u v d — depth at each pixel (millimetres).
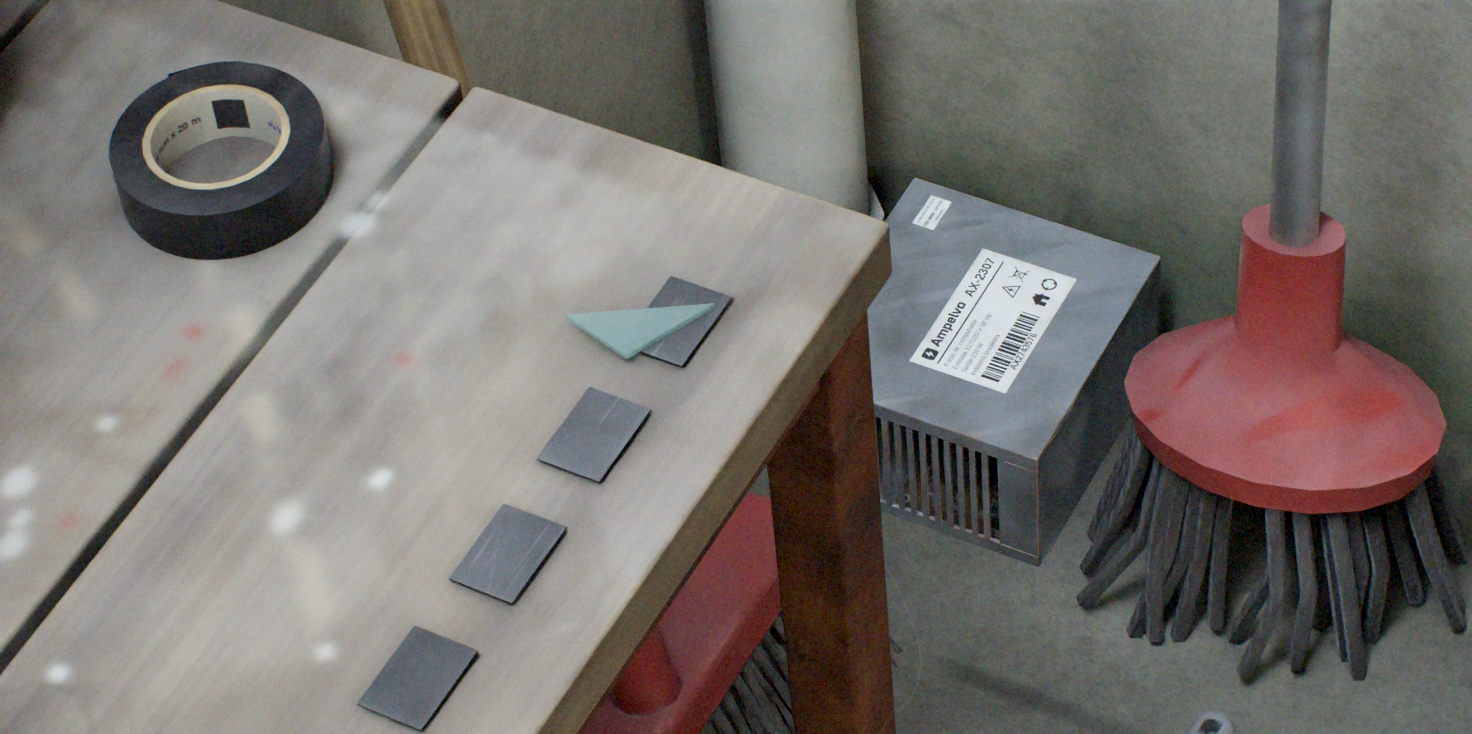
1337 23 1781
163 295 1058
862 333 1086
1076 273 1925
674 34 1919
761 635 1745
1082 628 1881
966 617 1891
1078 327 1900
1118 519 1864
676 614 1733
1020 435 1856
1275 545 1790
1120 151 1923
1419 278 1878
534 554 983
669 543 987
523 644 966
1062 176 1959
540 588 978
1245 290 1729
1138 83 1880
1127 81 1883
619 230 1061
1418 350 1917
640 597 980
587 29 1827
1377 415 1753
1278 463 1756
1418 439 1761
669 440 1008
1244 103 1852
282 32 1127
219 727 956
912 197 1970
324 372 1034
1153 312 1948
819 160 1924
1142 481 1890
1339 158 1846
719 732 1824
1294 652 1833
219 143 1097
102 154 1098
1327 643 1862
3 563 997
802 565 1150
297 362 1037
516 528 989
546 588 978
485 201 1073
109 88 1117
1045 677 1862
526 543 985
